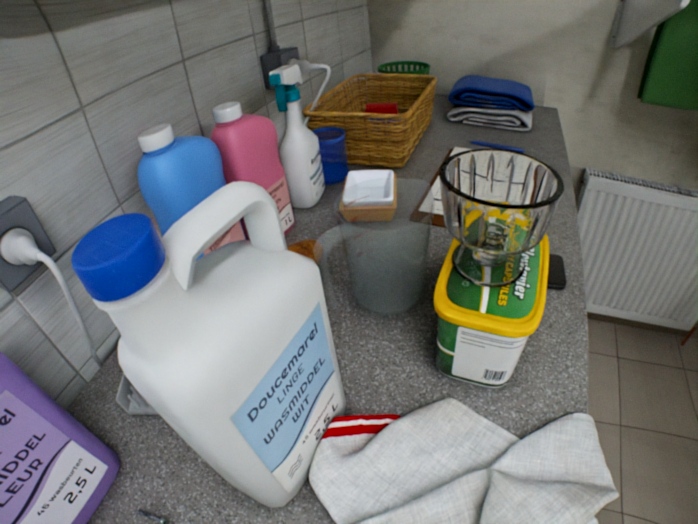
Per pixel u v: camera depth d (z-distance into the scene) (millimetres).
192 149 421
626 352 1390
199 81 580
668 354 1336
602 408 1224
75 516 289
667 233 1083
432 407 388
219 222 213
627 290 1290
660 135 991
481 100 947
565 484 285
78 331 451
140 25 437
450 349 390
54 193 387
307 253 549
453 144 908
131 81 456
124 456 367
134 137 489
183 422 201
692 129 934
